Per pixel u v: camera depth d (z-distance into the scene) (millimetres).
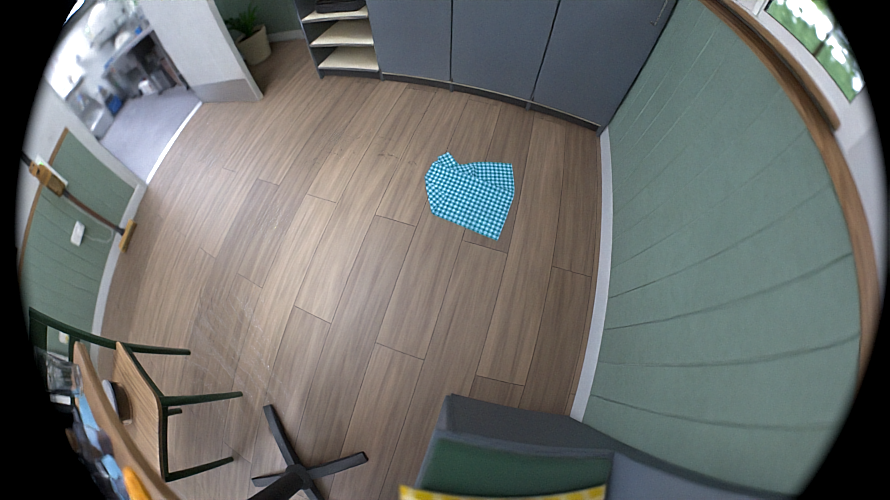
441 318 889
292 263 945
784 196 201
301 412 722
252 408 699
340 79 1393
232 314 843
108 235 765
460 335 867
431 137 1196
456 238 1005
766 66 197
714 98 399
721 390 245
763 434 108
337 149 1166
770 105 214
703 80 435
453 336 865
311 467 614
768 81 204
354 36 1162
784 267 188
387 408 758
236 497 485
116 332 665
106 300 725
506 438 432
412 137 1195
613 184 1002
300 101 1322
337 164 1131
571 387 790
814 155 121
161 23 611
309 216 1027
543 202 1075
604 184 1096
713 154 416
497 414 629
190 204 1043
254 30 1437
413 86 1350
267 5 1348
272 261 944
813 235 129
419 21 954
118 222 856
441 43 1043
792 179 180
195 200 1053
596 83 972
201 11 647
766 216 246
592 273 958
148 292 819
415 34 1023
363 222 1022
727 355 267
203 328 800
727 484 107
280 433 647
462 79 1209
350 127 1222
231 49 938
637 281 672
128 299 774
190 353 742
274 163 1138
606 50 811
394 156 1149
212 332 800
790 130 172
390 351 838
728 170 362
